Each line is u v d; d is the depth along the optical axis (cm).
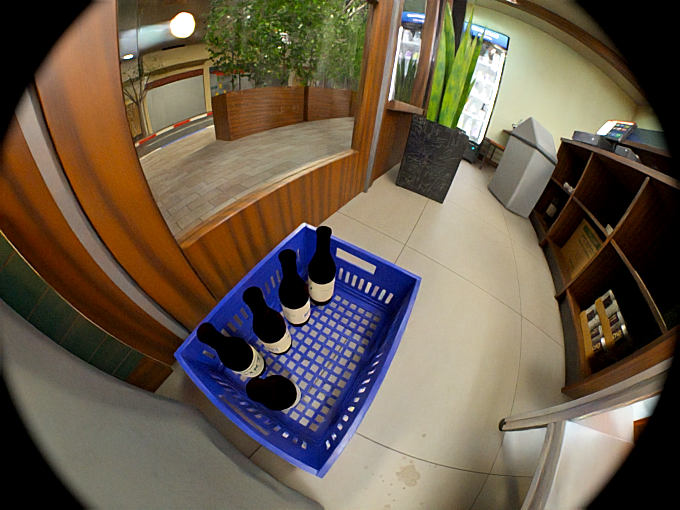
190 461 9.9
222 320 30.7
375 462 24.3
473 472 17.2
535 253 79.1
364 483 20.4
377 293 46.9
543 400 24.8
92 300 11.8
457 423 28.7
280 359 39.5
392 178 107.8
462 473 18.0
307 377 37.5
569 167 59.8
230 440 24.3
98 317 13.0
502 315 49.8
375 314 49.0
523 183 89.8
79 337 8.6
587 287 35.4
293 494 16.3
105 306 14.4
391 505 15.2
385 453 25.7
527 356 38.0
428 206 90.3
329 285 41.8
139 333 22.1
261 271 36.5
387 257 63.5
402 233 72.8
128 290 18.1
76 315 8.5
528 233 94.8
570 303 41.1
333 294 52.1
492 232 84.2
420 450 25.4
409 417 31.5
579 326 31.3
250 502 8.9
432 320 48.8
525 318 48.5
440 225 80.1
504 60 66.4
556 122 94.5
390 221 77.3
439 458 22.9
